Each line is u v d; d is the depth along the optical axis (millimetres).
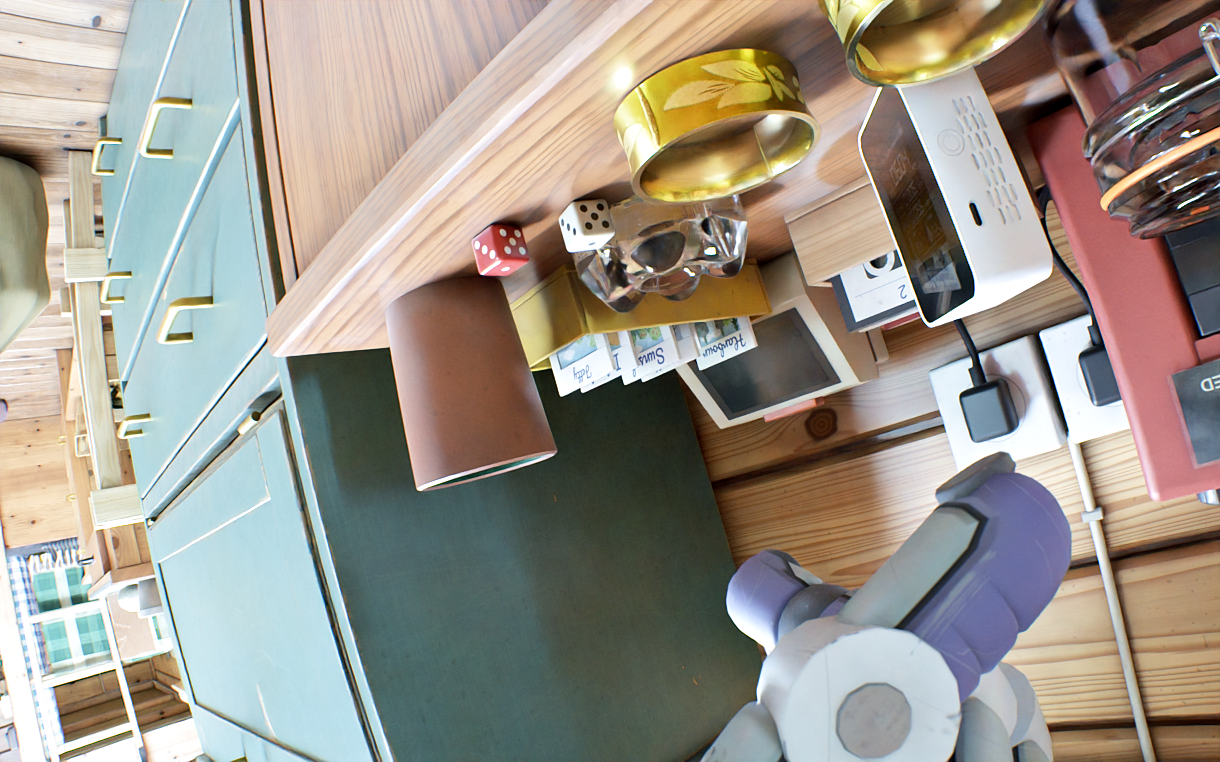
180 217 626
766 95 193
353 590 422
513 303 383
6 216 1006
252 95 470
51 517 2382
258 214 458
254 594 556
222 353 543
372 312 328
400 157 261
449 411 304
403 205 239
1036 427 466
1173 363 266
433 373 308
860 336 501
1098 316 289
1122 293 279
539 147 221
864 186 339
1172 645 427
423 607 452
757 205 341
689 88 192
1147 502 438
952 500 67
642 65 190
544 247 314
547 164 235
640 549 603
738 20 180
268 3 357
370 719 413
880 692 56
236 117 506
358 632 415
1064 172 292
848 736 55
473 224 266
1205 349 258
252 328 481
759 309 429
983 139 216
